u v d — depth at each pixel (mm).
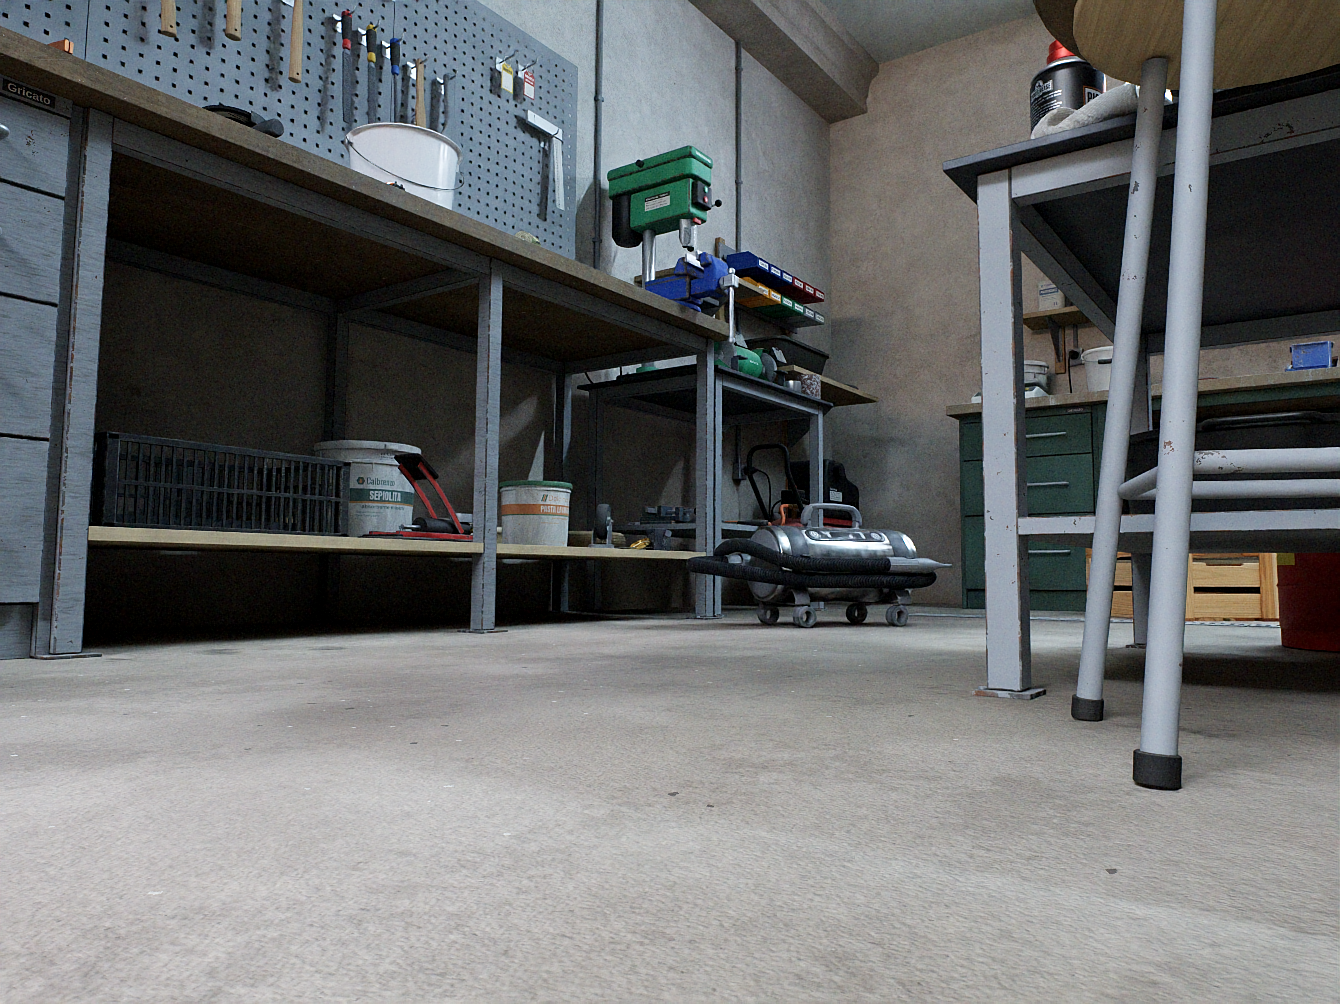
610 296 2454
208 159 1616
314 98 2485
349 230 1868
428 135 2182
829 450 4999
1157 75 835
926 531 4683
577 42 3447
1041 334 4420
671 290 2721
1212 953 331
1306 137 916
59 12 1986
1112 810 534
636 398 3494
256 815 508
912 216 4845
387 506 2279
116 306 2102
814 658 1503
